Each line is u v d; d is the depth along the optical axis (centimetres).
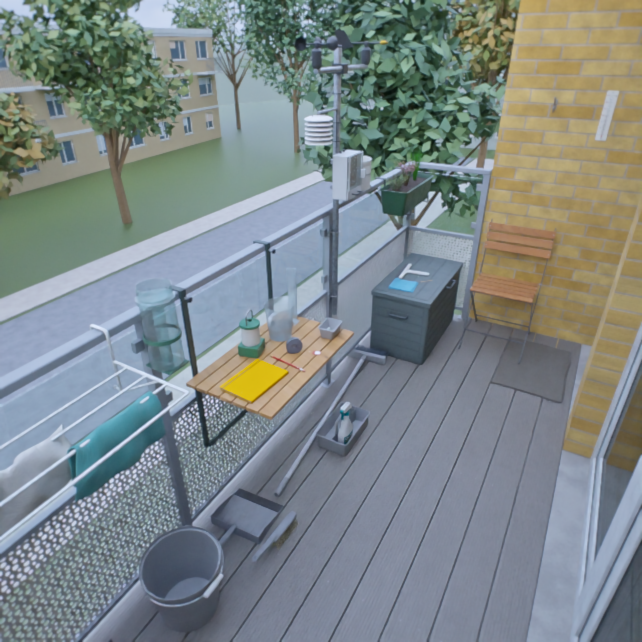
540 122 291.7
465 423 267.8
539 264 328.0
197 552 185.8
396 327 312.5
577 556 198.2
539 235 309.9
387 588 187.1
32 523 137.7
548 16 267.9
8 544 132.0
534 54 278.5
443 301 323.1
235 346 196.2
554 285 329.1
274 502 222.4
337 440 254.3
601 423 233.4
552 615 177.9
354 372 303.7
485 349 332.1
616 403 217.8
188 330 169.9
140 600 183.7
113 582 173.3
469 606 180.9
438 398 286.7
